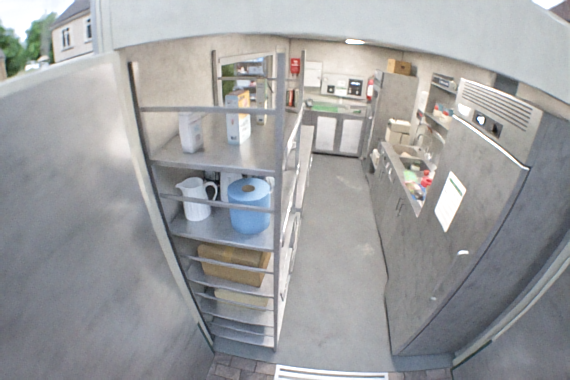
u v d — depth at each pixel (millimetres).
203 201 953
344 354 1667
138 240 765
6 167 285
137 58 734
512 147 731
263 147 990
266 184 1108
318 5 461
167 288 965
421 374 1446
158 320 889
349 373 1525
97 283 567
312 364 1601
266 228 1135
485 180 915
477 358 1148
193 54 1118
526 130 642
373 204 3323
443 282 1152
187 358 1151
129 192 703
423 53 2973
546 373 547
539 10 314
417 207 1898
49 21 9332
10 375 214
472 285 1026
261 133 1129
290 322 1926
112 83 553
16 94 279
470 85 1036
